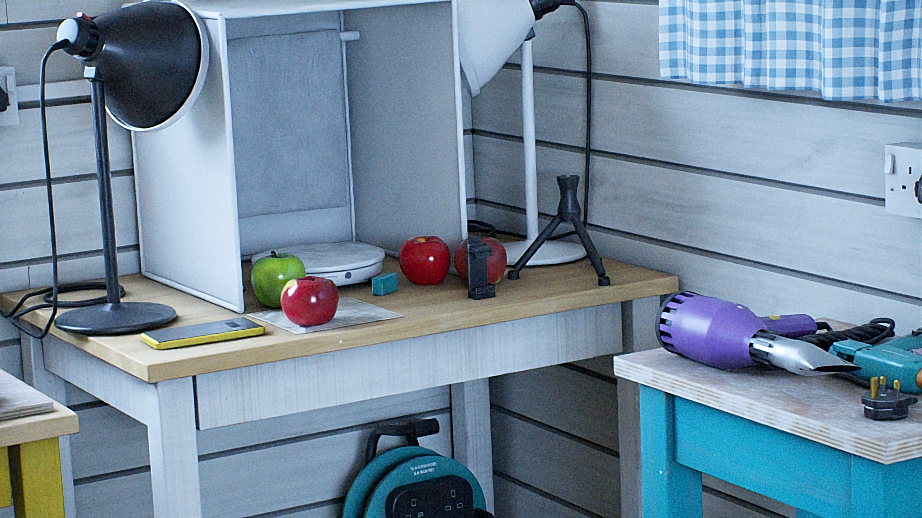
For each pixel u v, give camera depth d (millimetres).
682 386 2465
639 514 3113
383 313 2885
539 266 3175
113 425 3287
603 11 3156
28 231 3170
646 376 2527
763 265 2907
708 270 3012
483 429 3556
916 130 2595
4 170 3137
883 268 2683
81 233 3214
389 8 3203
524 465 3544
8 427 2462
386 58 3233
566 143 3295
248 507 3430
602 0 3158
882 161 2657
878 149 2660
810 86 2634
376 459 3403
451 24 3045
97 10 3176
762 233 2891
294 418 3450
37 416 2499
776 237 2865
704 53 2792
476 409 3543
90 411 3264
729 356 2450
